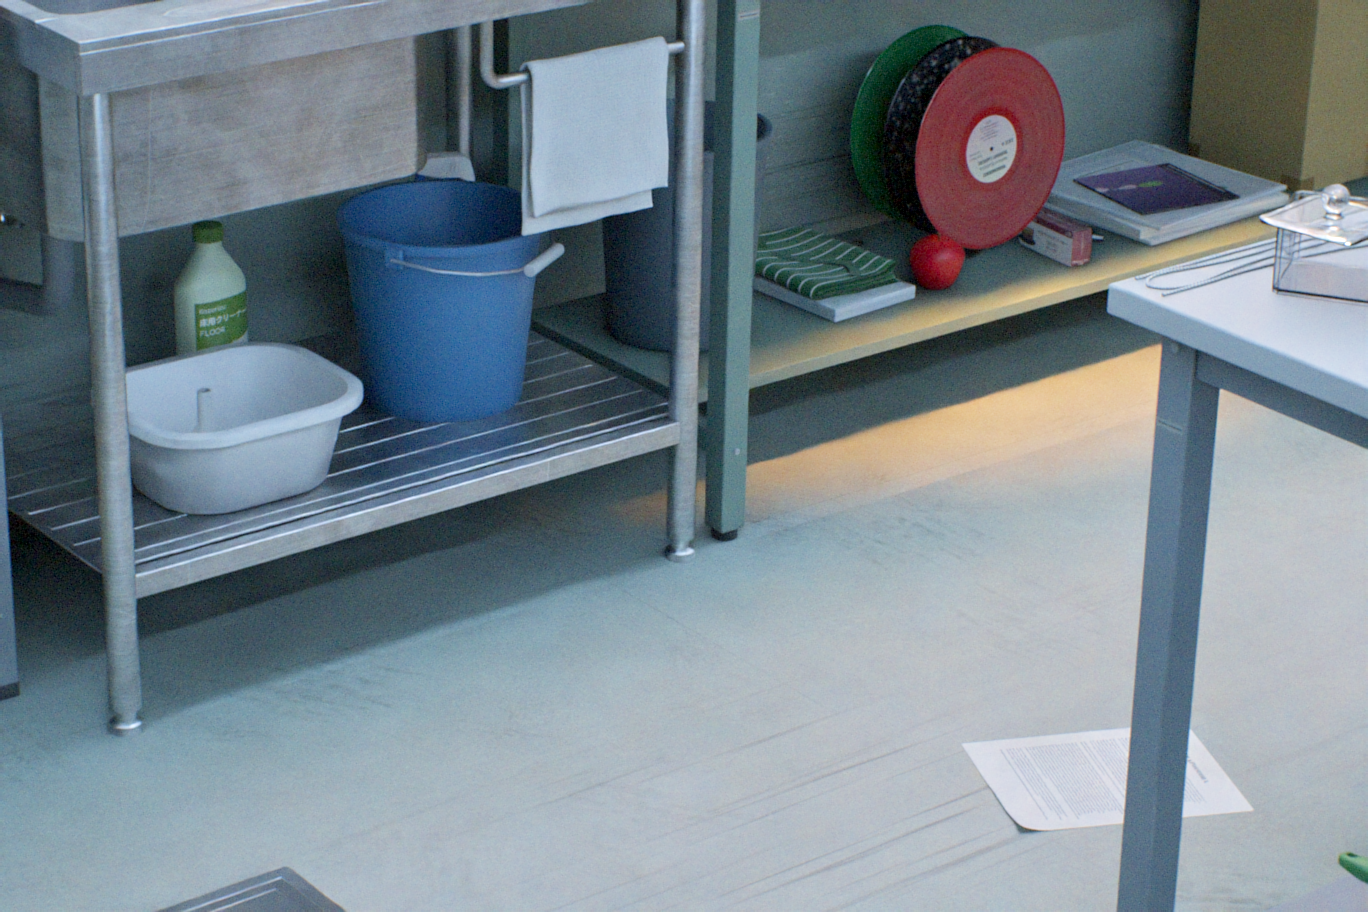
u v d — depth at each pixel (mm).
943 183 4922
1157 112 5573
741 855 3711
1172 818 3143
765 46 4991
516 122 4645
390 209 4399
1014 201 5021
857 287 4839
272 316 4596
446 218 4427
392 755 3909
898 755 3931
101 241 3697
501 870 3672
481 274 4189
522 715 4006
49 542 4434
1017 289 4923
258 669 4106
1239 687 4109
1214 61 5422
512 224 4392
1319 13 5228
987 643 4207
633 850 3717
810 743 3954
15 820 3757
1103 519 4562
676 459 4353
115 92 3717
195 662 4120
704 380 4572
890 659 4161
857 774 3887
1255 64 5353
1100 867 3703
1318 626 4270
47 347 4390
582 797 3825
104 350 3748
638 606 4286
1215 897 3649
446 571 4372
